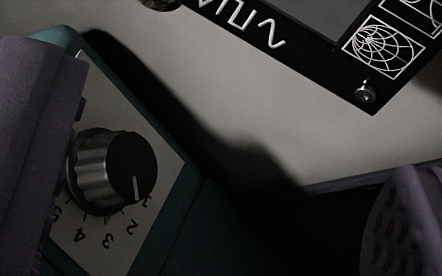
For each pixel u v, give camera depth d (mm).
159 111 323
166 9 249
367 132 289
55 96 102
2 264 74
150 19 288
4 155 86
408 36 212
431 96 267
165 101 317
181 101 314
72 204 278
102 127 291
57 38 286
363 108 236
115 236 289
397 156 293
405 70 220
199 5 230
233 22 230
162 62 302
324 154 306
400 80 223
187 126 323
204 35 284
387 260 115
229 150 324
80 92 105
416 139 283
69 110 100
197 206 321
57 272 272
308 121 296
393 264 113
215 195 328
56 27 290
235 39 280
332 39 225
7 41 110
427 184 115
